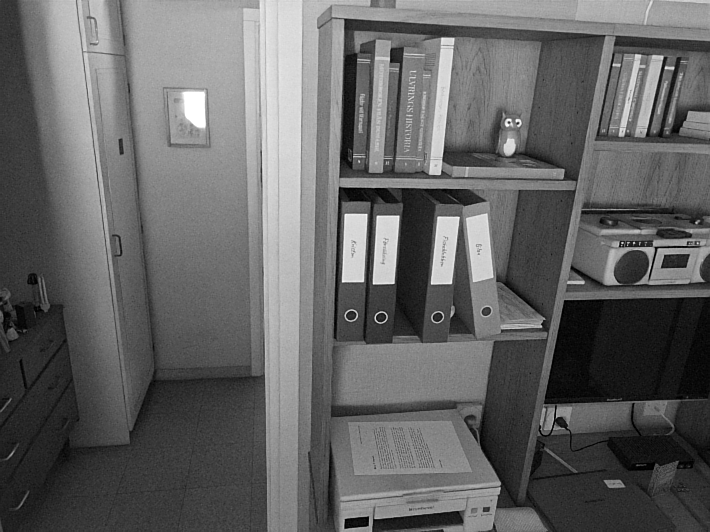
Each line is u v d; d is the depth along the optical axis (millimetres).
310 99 1268
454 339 1231
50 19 2021
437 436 1455
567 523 1365
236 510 2334
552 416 1685
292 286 1413
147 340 3054
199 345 3240
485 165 1147
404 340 1211
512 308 1304
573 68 1148
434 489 1271
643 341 1516
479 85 1292
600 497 1456
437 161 1125
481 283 1161
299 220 1354
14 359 1925
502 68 1287
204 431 2831
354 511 1253
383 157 1116
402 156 1126
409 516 1334
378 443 1416
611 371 1539
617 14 1308
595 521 1375
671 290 1276
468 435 1465
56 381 2302
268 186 1323
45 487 2412
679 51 1339
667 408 1782
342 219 1071
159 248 2997
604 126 1221
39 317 2247
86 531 2196
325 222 1110
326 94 1064
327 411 1241
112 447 2682
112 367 2550
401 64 1072
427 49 1132
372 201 1074
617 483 1510
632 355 1529
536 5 1010
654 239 1250
